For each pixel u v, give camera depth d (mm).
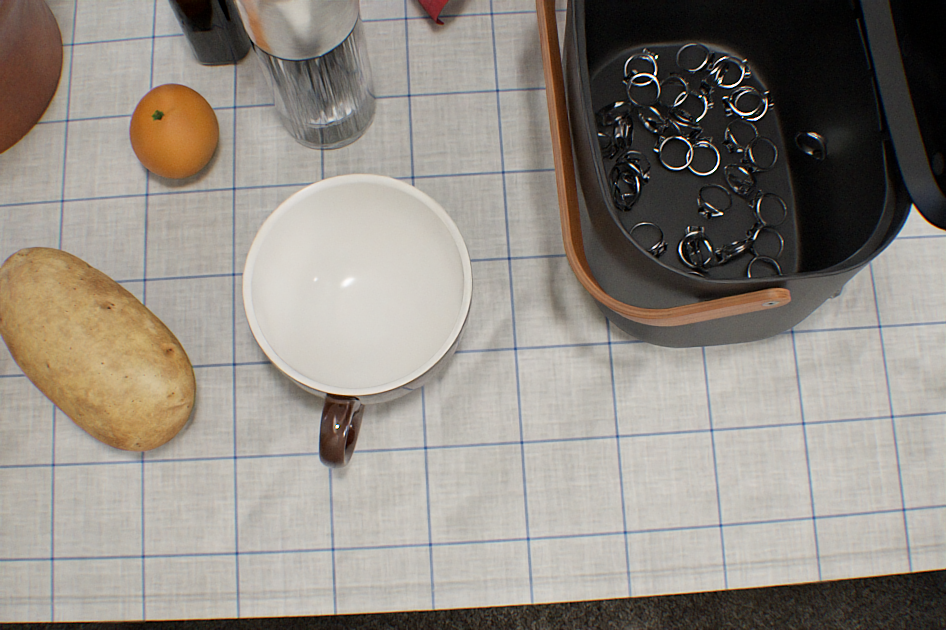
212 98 654
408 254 611
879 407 604
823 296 516
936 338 613
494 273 625
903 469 595
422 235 599
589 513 591
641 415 604
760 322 546
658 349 613
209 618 578
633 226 624
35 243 632
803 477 594
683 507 591
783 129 642
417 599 580
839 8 549
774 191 633
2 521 591
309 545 588
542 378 610
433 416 605
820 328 615
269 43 529
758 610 1323
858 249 494
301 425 604
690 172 637
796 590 1329
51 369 556
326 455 544
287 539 589
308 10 500
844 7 543
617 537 587
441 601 580
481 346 614
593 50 647
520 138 645
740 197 632
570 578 582
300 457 600
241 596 581
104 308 565
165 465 599
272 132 648
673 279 481
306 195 567
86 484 596
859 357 611
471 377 610
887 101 496
